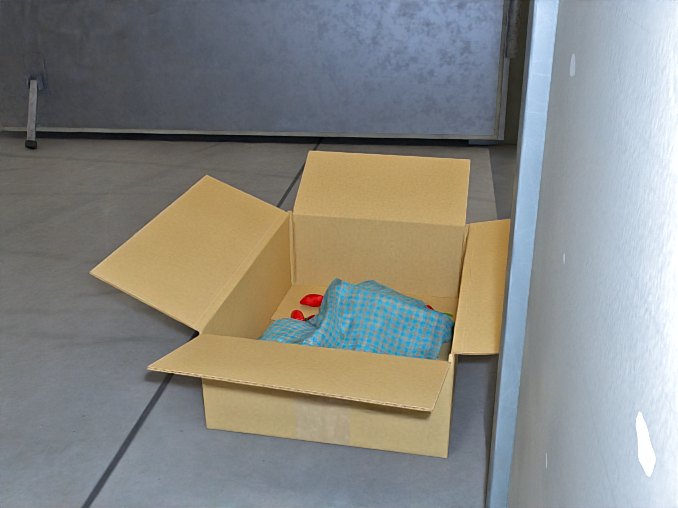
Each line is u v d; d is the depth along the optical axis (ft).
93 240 3.732
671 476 0.541
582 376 0.892
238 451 2.224
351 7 4.882
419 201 3.063
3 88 5.376
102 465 2.173
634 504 0.636
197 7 4.993
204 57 5.122
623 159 0.738
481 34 4.857
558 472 1.028
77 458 2.203
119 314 3.017
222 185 3.064
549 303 1.194
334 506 2.009
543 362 1.229
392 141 5.363
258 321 2.766
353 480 2.102
